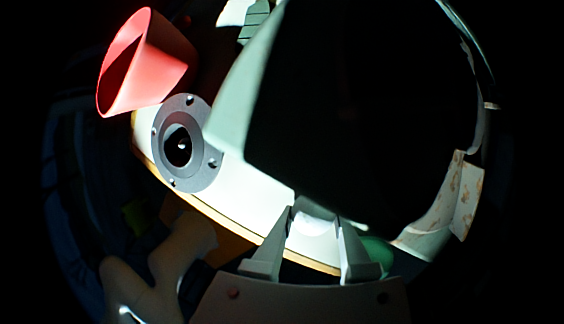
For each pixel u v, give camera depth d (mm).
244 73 60
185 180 124
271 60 57
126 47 57
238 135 70
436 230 67
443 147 53
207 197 177
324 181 71
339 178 70
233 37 116
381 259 115
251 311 51
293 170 71
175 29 66
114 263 134
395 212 68
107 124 973
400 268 181
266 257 93
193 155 114
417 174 60
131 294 117
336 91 58
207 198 177
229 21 108
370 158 62
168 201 445
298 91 60
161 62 68
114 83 70
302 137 66
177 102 104
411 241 75
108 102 66
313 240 176
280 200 164
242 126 68
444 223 65
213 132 71
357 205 72
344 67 52
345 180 69
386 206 68
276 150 70
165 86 93
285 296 59
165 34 55
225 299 56
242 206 173
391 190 65
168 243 297
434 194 61
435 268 571
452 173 55
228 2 96
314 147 67
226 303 54
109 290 78
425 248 76
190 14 102
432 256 78
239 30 112
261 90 62
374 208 72
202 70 131
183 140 119
